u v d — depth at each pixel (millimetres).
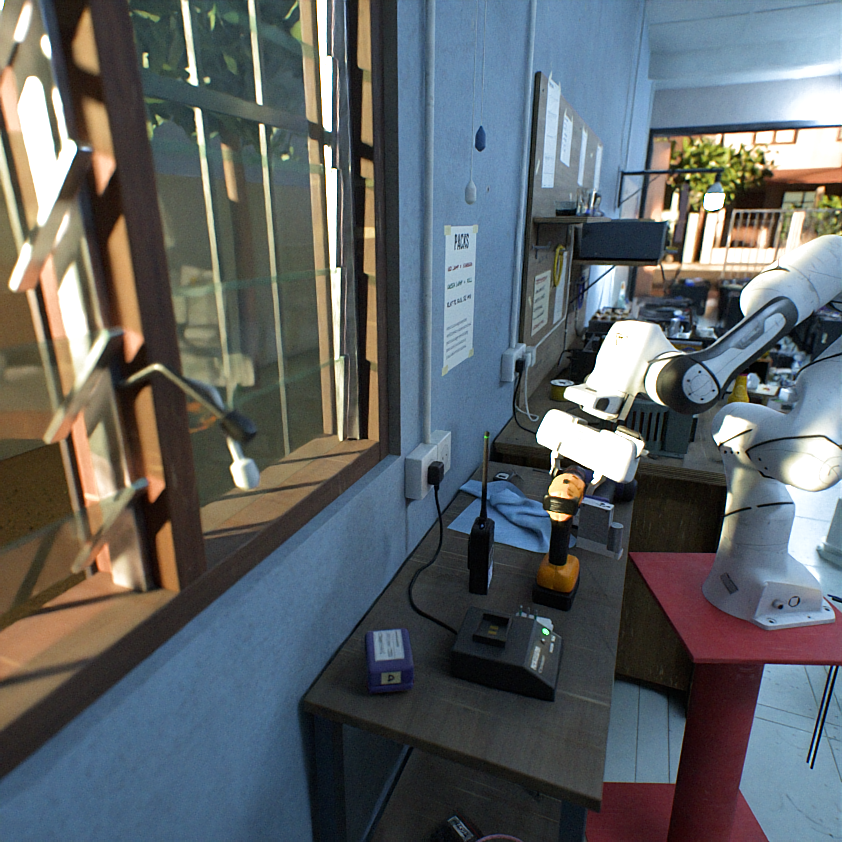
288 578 808
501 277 1695
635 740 1792
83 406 591
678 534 1752
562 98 2105
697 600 1188
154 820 624
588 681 902
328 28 880
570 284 2874
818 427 997
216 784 716
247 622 731
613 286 5836
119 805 576
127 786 582
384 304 1039
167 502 614
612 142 4054
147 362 567
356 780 1131
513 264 1813
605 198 4110
